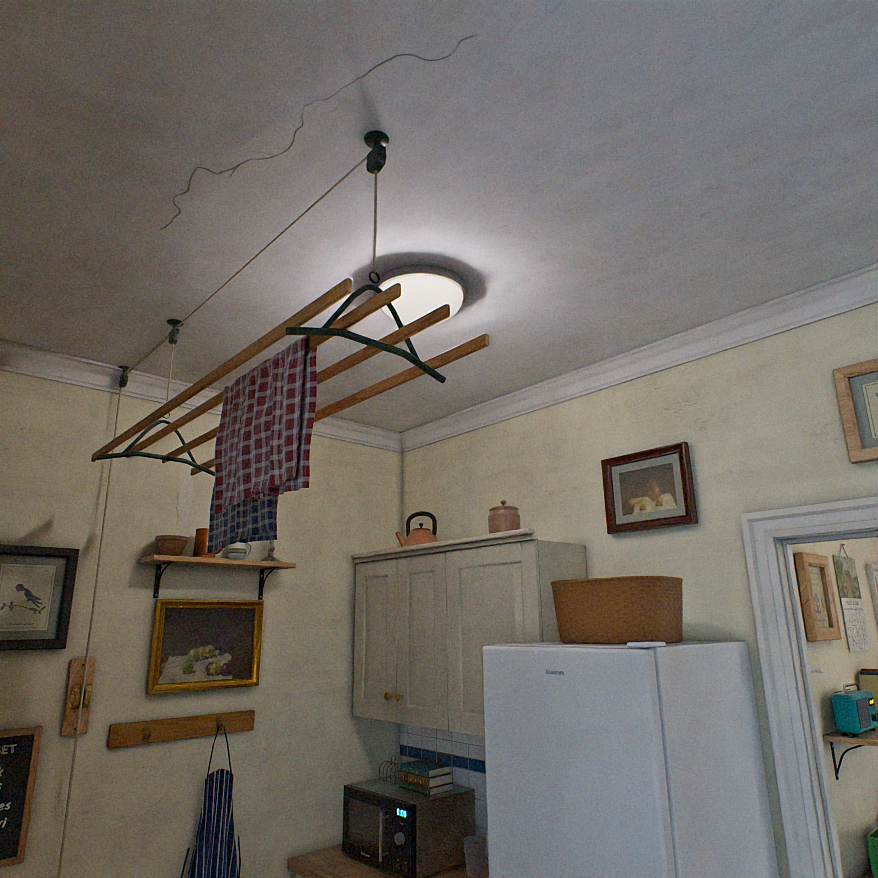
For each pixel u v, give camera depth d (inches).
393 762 115.68
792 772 76.41
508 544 99.63
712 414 91.96
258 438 56.53
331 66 48.77
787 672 78.56
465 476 127.93
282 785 110.85
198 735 102.76
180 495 109.39
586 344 98.14
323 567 125.08
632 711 66.07
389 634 117.30
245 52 47.49
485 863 105.22
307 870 104.08
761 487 85.21
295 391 52.87
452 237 70.51
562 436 111.47
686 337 94.50
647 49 47.70
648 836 62.67
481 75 49.75
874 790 111.27
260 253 70.71
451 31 46.03
